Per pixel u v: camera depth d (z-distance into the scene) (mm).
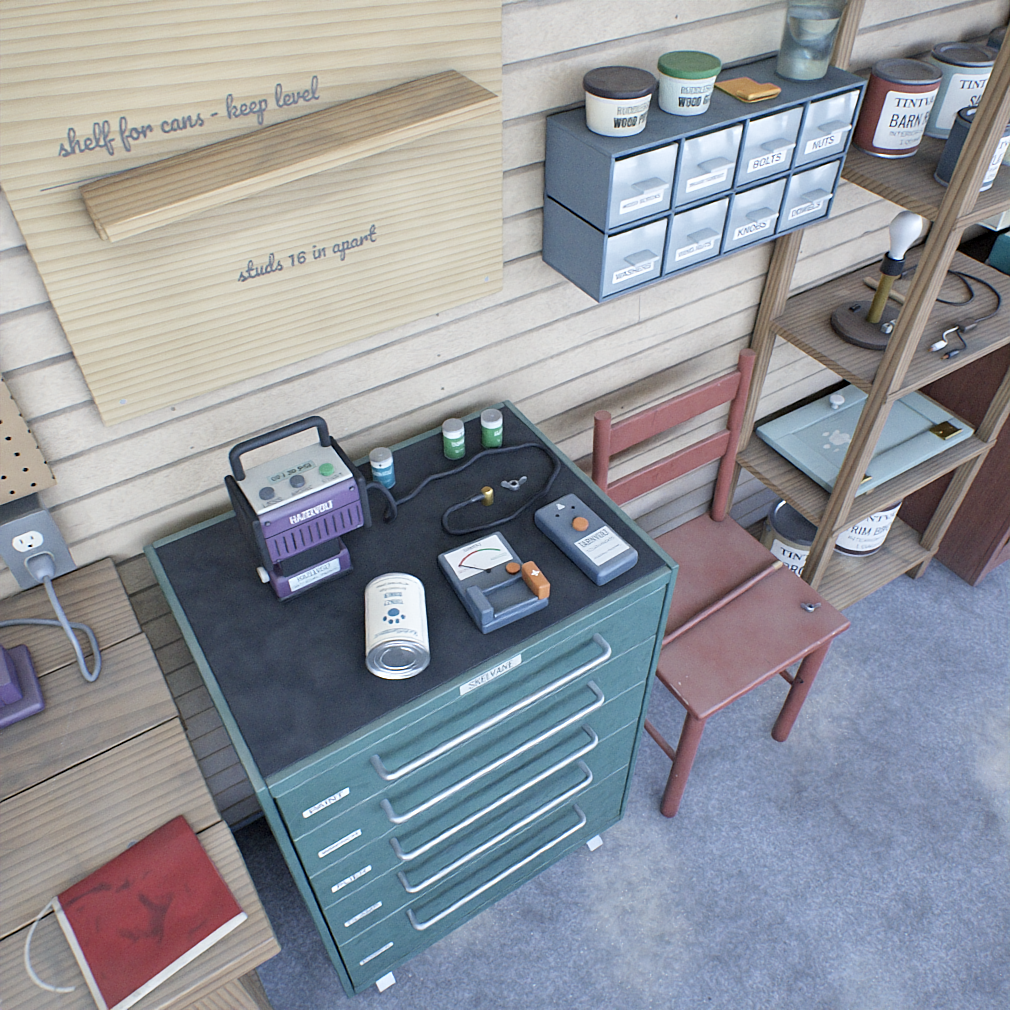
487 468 1327
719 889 1774
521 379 1491
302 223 1066
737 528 1870
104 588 1188
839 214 1698
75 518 1171
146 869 910
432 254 1201
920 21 1494
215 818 956
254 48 913
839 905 1751
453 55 1040
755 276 1671
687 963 1676
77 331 994
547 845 1493
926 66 1413
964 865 1807
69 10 806
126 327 1023
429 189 1135
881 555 2257
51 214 904
